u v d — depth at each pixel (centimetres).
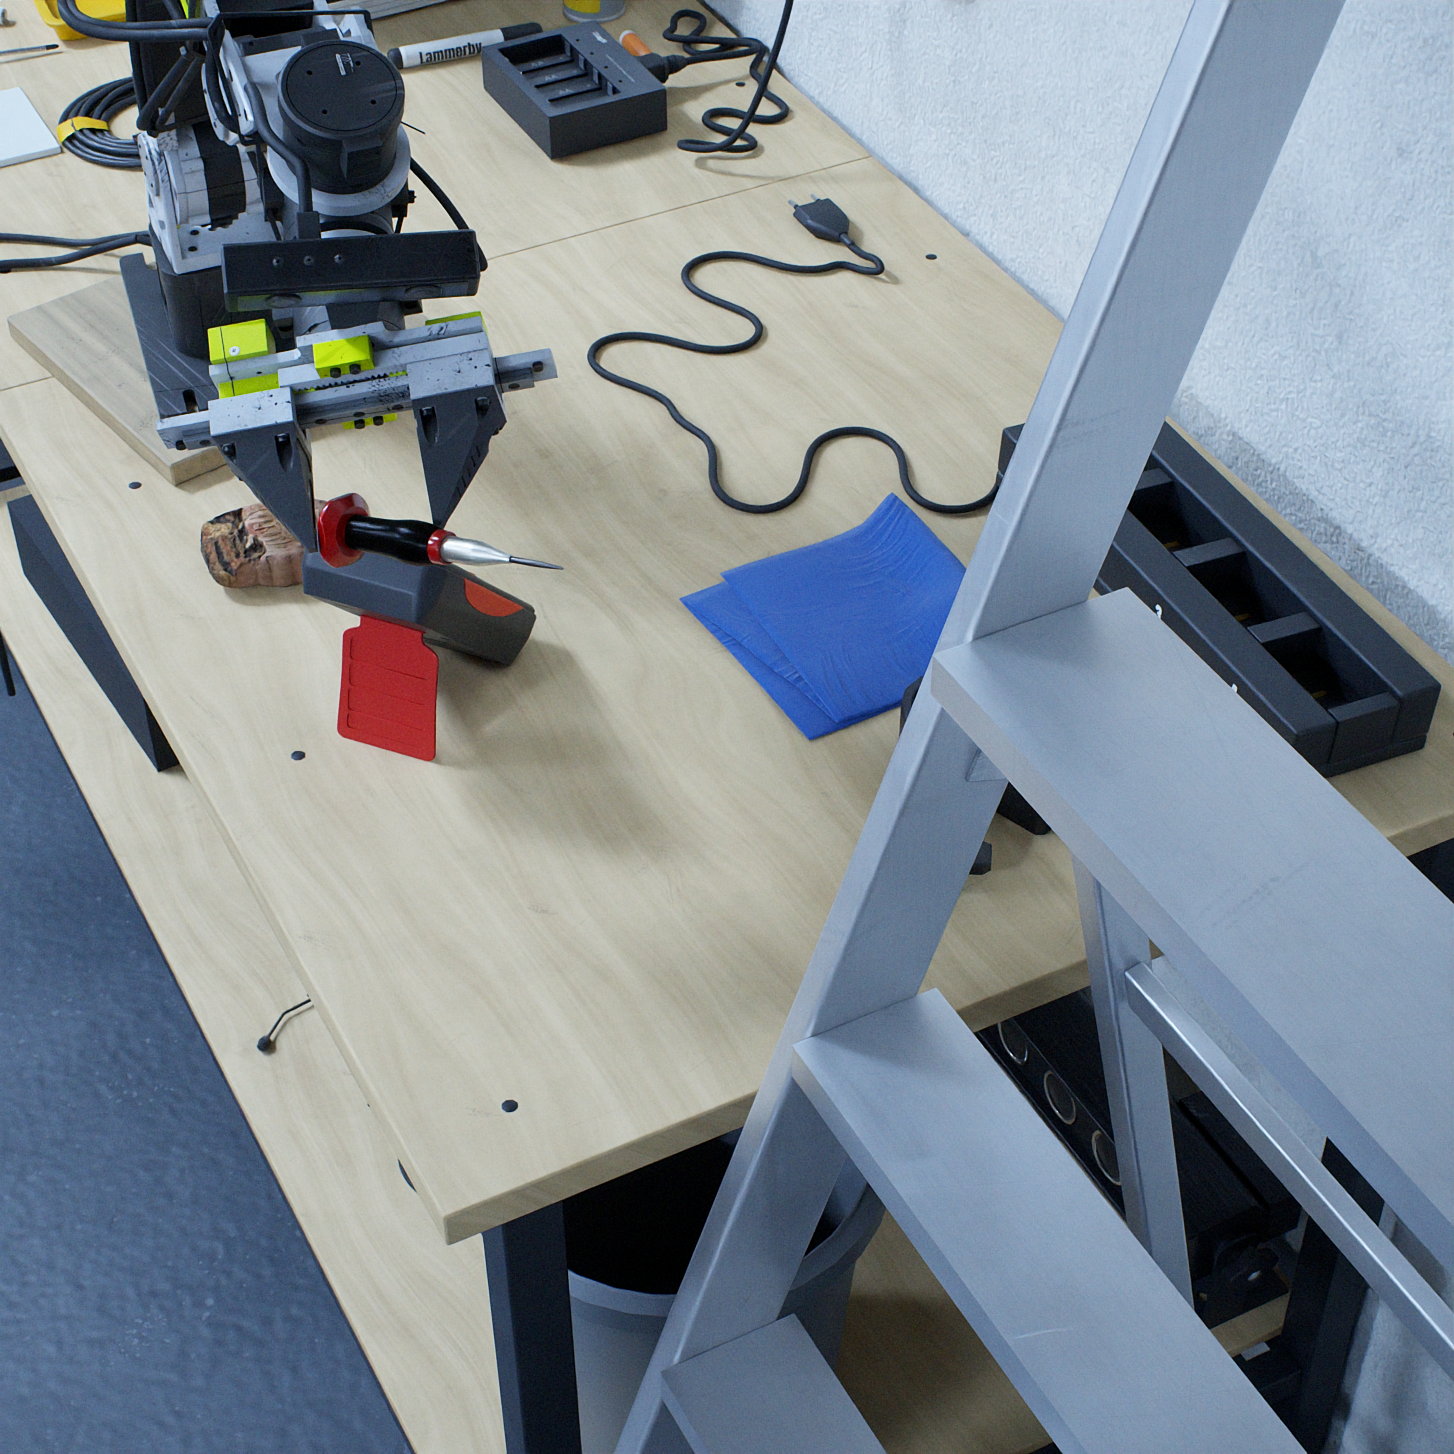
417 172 139.4
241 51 138.6
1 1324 218.9
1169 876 102.8
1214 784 106.7
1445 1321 114.2
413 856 146.3
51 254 193.8
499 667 158.4
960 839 121.9
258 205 171.8
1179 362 109.0
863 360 182.9
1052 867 145.5
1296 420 166.4
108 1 223.5
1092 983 132.7
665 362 182.8
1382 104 148.9
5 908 255.1
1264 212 162.4
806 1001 125.5
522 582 164.6
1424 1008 97.5
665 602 163.0
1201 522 162.8
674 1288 196.7
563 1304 142.2
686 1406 136.0
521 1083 134.0
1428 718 150.7
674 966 140.0
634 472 173.2
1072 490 110.8
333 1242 200.4
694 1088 133.7
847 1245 163.6
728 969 139.8
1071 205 182.3
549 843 147.0
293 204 136.6
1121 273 104.3
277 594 163.8
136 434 173.6
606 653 159.4
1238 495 162.7
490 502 170.8
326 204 132.2
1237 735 108.9
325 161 130.3
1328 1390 196.2
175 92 153.7
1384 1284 117.2
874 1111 122.3
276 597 163.5
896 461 174.0
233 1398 213.4
